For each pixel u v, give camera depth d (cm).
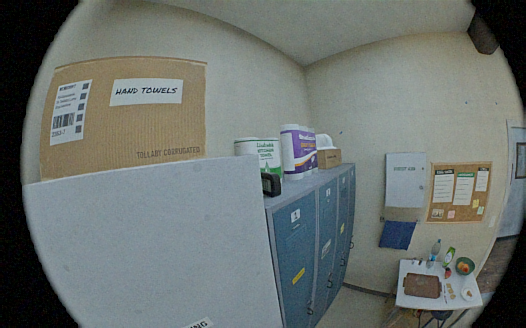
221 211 22.0
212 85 67.6
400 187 83.8
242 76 82.7
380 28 63.3
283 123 113.1
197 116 26.0
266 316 27.5
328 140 106.1
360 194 122.4
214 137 70.3
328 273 78.8
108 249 7.6
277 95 108.5
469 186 40.7
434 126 65.1
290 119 120.4
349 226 111.9
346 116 123.7
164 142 21.6
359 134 117.5
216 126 71.0
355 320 75.8
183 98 23.6
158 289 11.4
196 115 25.9
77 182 5.6
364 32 74.8
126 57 12.8
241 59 81.2
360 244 122.3
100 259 6.1
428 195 73.4
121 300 5.8
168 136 22.1
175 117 22.8
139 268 10.4
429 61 51.7
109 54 21.5
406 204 79.9
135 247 10.9
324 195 64.2
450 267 37.7
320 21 72.4
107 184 9.3
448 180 58.1
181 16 43.5
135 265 10.1
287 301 43.2
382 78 90.3
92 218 6.8
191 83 24.4
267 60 100.4
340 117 128.3
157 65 18.3
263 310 26.9
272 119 103.5
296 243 46.3
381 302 84.9
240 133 82.7
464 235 38.1
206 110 66.2
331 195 71.4
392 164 87.9
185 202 17.6
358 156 121.0
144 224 12.6
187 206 17.8
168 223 15.3
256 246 27.1
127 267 9.0
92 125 10.5
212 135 69.4
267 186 47.6
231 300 20.6
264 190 49.1
